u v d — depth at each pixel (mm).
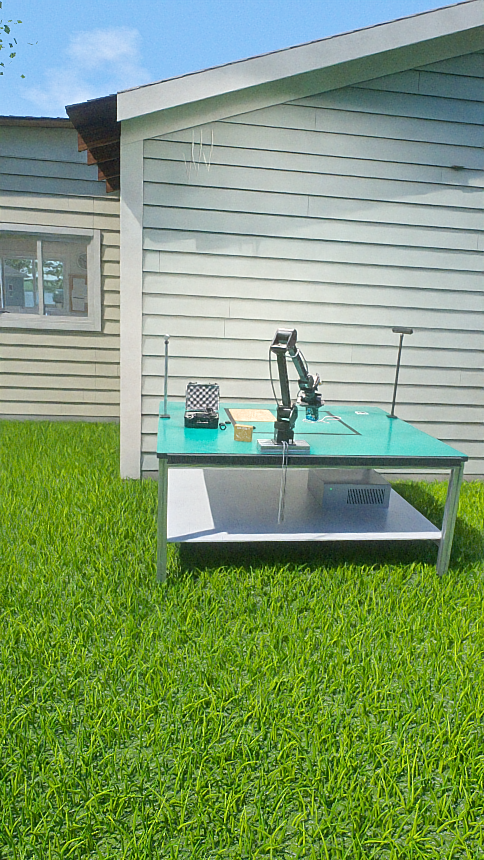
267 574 2974
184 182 3856
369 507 3404
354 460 2756
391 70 3840
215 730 1913
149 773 1708
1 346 5780
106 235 5642
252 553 3169
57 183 5467
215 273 4035
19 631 2347
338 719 1974
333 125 3892
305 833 1562
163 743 1846
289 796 1605
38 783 1644
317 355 4287
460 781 1703
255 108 3790
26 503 3786
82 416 6062
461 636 2490
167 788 1680
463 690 2120
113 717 1946
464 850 1538
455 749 1848
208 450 2716
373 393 4425
